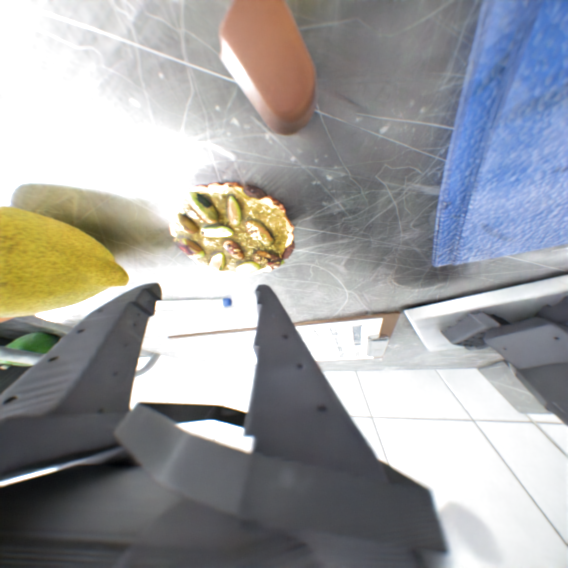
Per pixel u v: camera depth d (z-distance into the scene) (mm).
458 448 320
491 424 336
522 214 79
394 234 100
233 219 78
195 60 51
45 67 53
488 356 307
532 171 65
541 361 100
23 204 90
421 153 69
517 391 314
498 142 59
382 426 369
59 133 66
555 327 99
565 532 238
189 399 513
